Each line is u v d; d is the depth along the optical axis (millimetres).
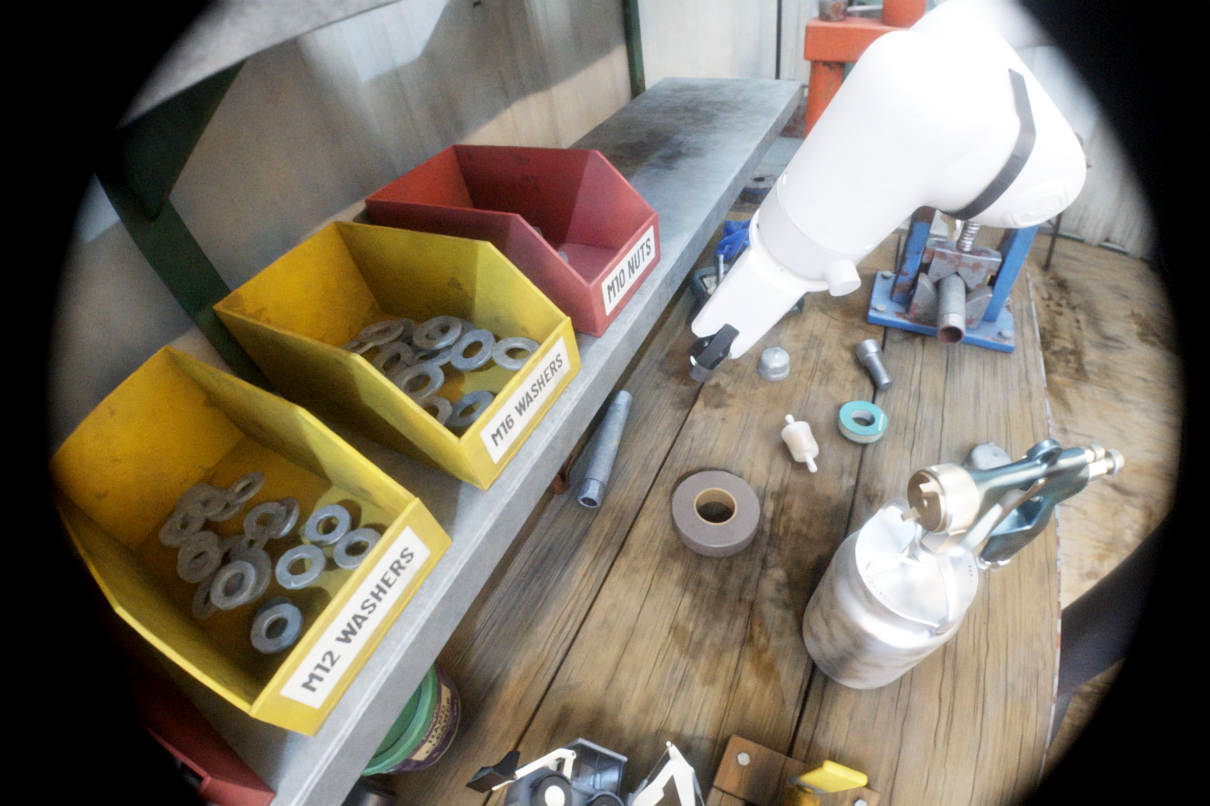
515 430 272
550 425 292
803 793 301
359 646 202
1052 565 433
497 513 257
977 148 213
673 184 491
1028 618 405
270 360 289
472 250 286
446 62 444
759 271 326
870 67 211
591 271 393
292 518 249
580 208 396
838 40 973
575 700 419
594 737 397
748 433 593
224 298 282
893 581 305
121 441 243
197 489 274
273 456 298
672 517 511
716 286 700
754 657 425
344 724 192
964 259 611
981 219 261
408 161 454
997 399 577
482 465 254
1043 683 365
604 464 558
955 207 253
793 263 309
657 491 554
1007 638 398
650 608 467
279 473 287
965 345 645
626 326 348
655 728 396
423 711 349
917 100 200
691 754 380
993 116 207
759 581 471
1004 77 227
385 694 207
